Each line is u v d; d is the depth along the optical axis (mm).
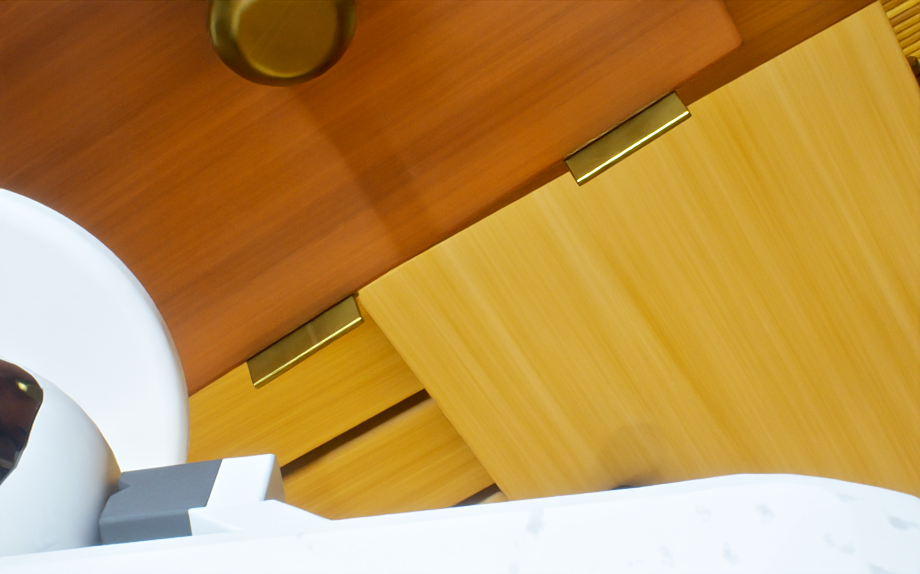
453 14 317
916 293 715
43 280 260
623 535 130
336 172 328
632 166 654
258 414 805
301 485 831
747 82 646
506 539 132
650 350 700
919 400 745
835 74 653
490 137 331
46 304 261
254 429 809
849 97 660
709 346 705
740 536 127
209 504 175
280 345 343
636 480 733
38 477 176
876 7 642
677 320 695
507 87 327
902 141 675
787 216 681
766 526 127
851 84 657
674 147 654
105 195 320
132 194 321
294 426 813
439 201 336
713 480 140
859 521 121
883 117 668
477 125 330
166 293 333
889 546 115
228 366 345
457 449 841
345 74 318
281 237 332
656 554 126
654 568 124
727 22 330
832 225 688
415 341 672
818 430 741
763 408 728
